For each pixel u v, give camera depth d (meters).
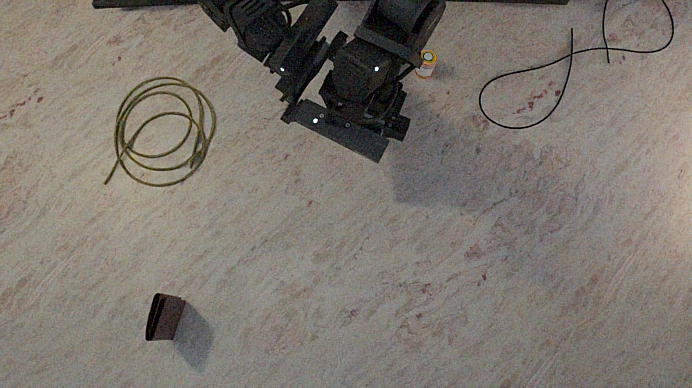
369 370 0.903
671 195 0.994
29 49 1.085
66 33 1.095
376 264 0.956
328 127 0.641
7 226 0.973
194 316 0.928
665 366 0.900
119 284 0.943
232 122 1.034
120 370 0.900
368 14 0.613
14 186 0.996
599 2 1.121
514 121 1.037
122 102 1.040
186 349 0.912
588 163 1.012
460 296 0.940
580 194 0.994
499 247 0.965
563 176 1.004
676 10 1.120
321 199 0.990
